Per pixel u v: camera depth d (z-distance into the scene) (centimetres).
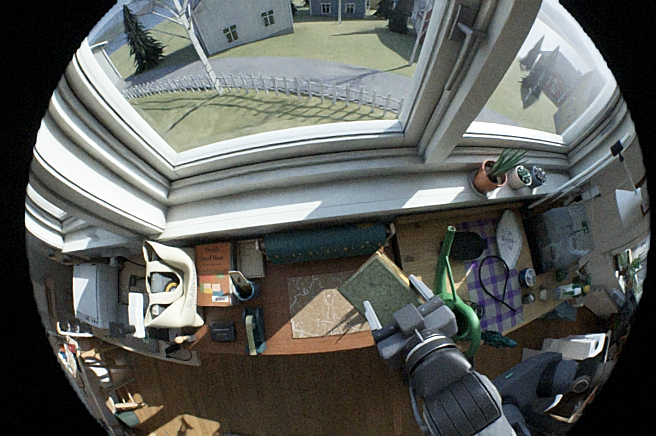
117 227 43.0
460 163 54.3
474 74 26.3
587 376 19.8
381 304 36.2
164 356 64.2
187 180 51.3
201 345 58.0
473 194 55.9
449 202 55.1
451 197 55.6
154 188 45.5
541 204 72.3
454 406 13.6
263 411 115.8
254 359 129.2
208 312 61.7
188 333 58.7
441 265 54.9
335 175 54.7
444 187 56.5
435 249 68.2
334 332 60.4
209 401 115.1
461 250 67.1
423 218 67.2
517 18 13.1
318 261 67.4
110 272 68.1
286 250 58.2
